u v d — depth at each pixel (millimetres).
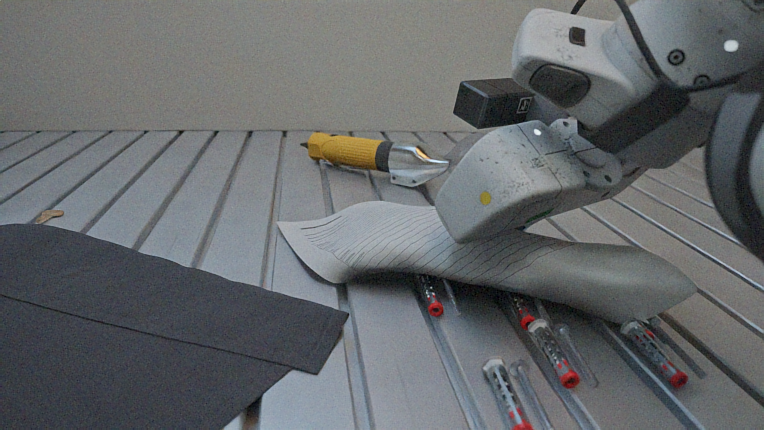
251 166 652
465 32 838
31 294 338
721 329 338
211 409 250
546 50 269
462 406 278
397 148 588
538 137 309
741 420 257
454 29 834
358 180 615
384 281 384
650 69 247
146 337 303
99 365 276
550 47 271
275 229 495
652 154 275
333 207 529
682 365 300
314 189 577
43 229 414
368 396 267
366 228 391
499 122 345
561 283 325
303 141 790
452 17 825
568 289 326
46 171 604
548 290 332
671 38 238
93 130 806
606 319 337
